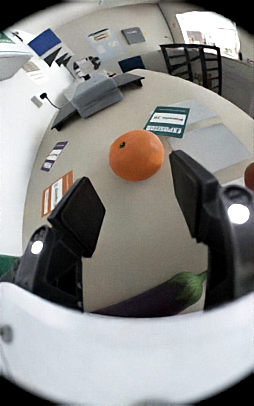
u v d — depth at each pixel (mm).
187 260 107
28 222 236
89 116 295
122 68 1263
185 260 107
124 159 122
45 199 229
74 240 52
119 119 228
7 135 240
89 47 905
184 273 81
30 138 351
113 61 1345
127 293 116
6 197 223
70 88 571
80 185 65
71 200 54
